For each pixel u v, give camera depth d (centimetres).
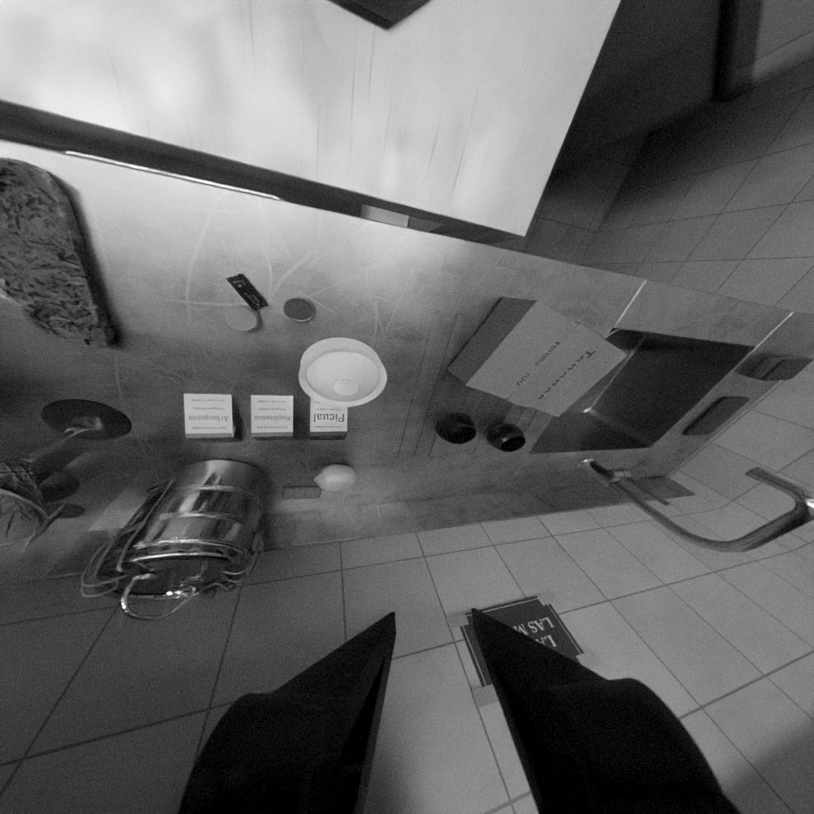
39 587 39.3
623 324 45.0
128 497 44.2
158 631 36.6
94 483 41.0
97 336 28.0
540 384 39.0
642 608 48.9
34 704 29.6
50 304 25.7
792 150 68.1
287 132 25.6
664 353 72.3
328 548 51.1
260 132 25.3
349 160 27.8
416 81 25.5
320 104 25.0
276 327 32.9
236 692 32.5
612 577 53.8
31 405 32.1
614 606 48.5
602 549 59.9
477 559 53.3
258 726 5.2
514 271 35.2
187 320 30.3
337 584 45.4
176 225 25.2
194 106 23.5
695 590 53.7
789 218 68.5
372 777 28.2
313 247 28.7
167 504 34.1
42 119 23.9
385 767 28.9
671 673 40.3
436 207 32.0
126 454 39.2
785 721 37.1
